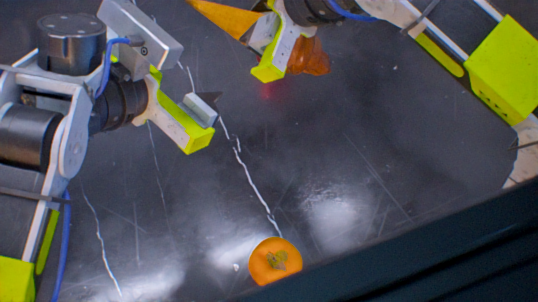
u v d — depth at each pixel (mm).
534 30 1283
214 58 1263
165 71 1254
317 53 911
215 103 824
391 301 186
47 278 1120
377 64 1258
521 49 687
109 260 1130
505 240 192
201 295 1109
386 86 1242
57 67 670
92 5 1305
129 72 736
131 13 711
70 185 1177
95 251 1136
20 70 637
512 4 1303
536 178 192
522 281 181
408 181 1178
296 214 1157
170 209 1161
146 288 1114
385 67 1256
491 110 701
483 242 186
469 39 684
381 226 1150
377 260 183
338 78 1248
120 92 732
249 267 1068
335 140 1205
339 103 1230
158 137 1208
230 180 1179
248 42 840
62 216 1157
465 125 1215
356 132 1210
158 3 1306
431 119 1219
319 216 1156
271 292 180
